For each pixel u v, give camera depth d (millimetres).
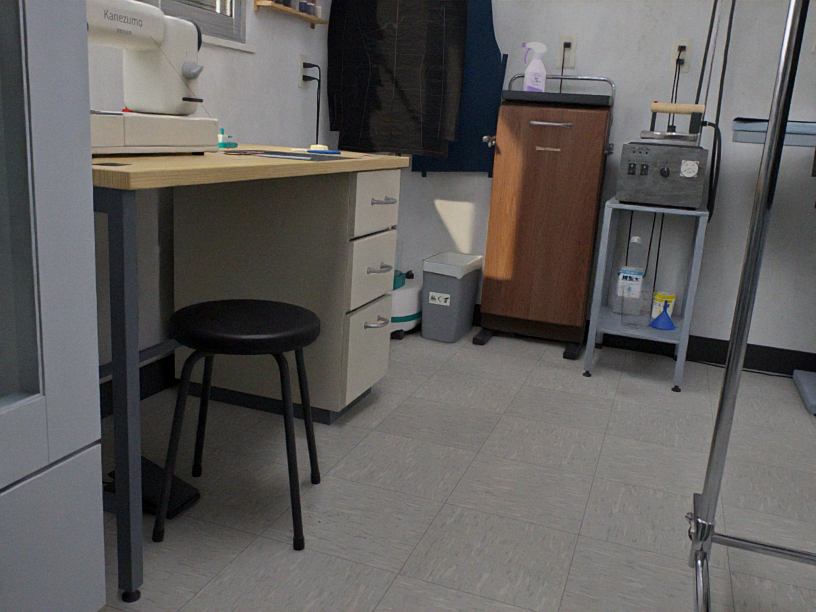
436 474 1889
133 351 1222
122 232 1160
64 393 1062
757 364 2962
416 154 2939
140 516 1303
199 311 1533
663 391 2638
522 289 3028
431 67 2843
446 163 3211
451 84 2840
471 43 3076
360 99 2976
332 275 2033
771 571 1558
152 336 2249
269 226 2069
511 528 1656
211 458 1891
